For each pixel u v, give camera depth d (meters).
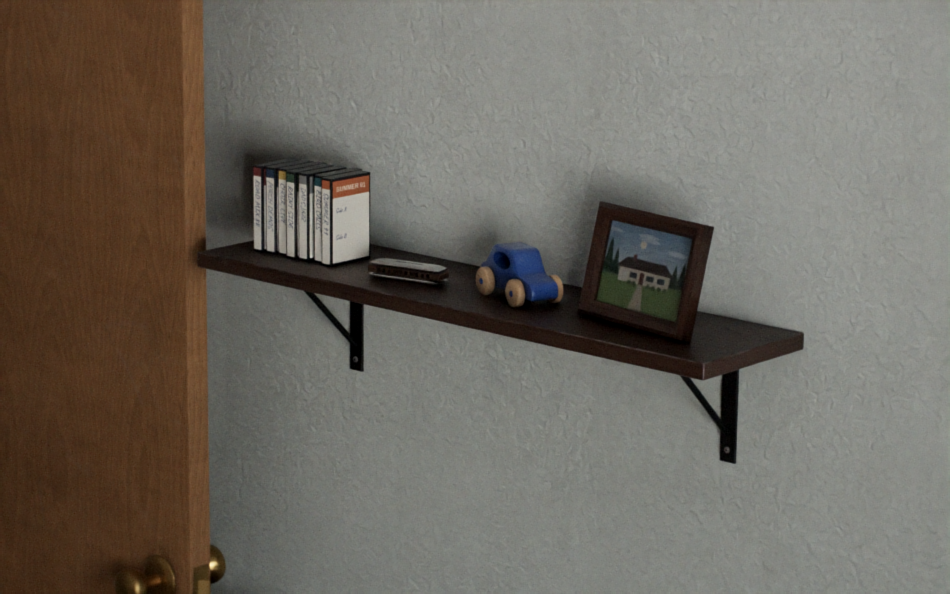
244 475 3.727
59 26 3.563
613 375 3.256
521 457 3.379
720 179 3.100
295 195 3.372
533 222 3.299
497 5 3.279
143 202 3.503
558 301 3.174
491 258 3.211
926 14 2.883
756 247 3.083
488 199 3.342
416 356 3.470
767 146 3.049
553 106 3.247
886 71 2.928
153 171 3.479
